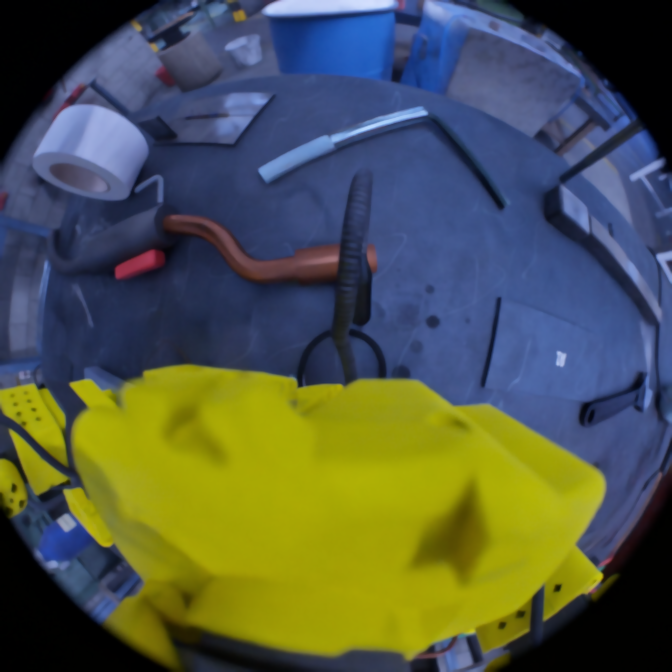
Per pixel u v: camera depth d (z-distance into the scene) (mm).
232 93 138
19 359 626
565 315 125
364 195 53
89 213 155
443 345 134
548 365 124
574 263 122
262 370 142
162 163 145
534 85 223
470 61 230
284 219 138
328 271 118
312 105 134
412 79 452
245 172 139
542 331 124
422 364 135
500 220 127
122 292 150
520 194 124
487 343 131
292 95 134
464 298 132
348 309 63
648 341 109
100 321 154
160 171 145
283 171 130
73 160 62
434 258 132
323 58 403
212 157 141
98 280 154
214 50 985
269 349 141
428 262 133
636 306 112
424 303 134
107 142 76
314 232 137
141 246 121
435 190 130
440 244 132
